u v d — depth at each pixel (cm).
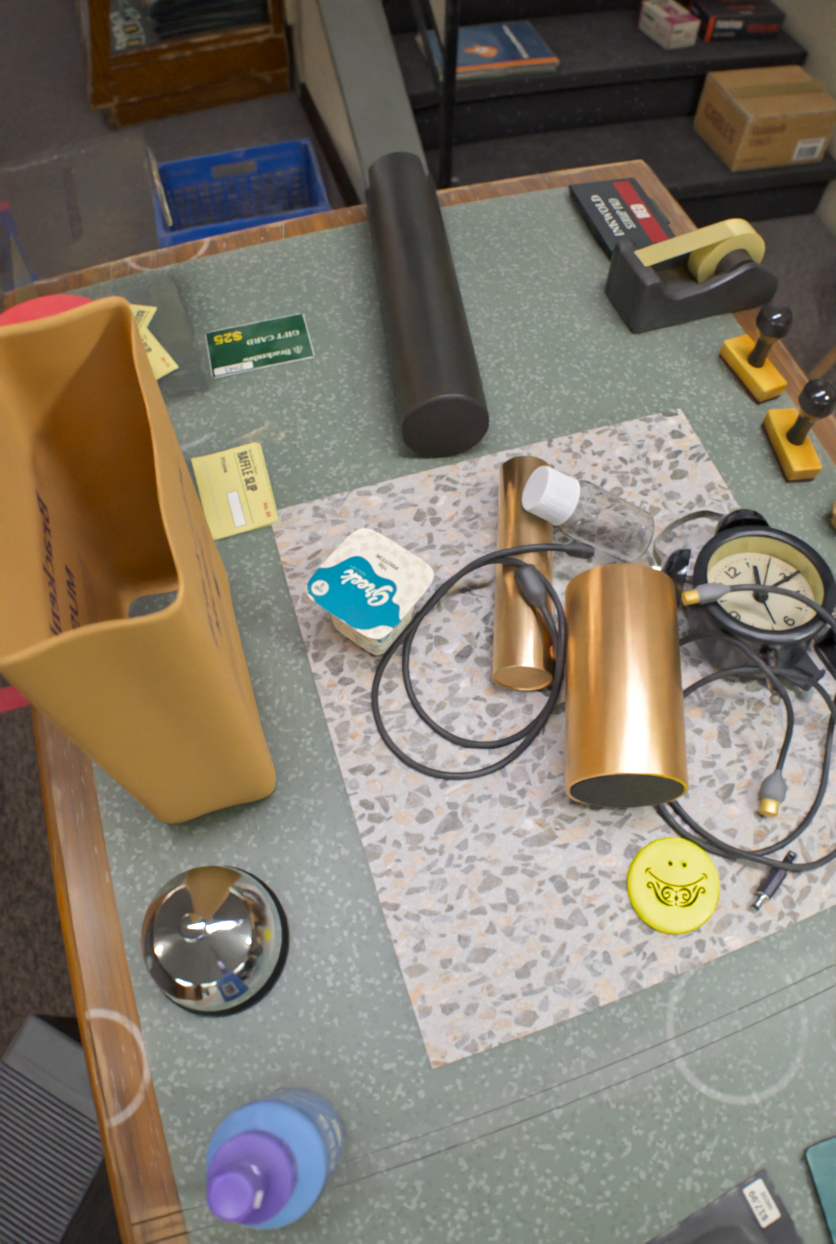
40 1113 76.0
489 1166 40.2
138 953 44.7
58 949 128.5
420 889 46.9
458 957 45.2
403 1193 39.5
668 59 196.4
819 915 46.5
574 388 64.8
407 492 59.6
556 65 190.4
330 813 48.9
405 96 184.7
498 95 190.7
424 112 191.5
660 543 58.2
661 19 195.3
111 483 45.1
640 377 65.6
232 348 65.9
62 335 35.5
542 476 52.4
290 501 59.1
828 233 219.0
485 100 193.5
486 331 67.5
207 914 41.5
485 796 49.5
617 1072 42.5
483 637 54.4
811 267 211.3
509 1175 40.0
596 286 70.6
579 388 64.8
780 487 61.0
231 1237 38.2
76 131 234.3
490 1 197.4
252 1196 25.2
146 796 42.2
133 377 39.5
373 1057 42.7
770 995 44.4
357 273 70.5
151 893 46.3
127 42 223.7
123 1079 41.7
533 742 51.2
